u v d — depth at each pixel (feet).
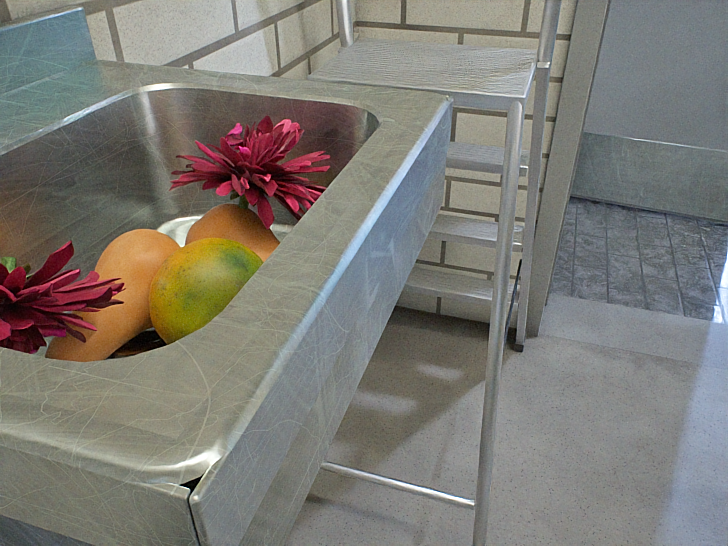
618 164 6.936
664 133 6.569
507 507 3.813
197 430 0.640
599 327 5.306
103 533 0.678
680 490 3.923
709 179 6.617
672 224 6.840
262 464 0.727
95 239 1.571
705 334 5.229
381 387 4.690
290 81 1.693
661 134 6.587
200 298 1.174
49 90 1.631
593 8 3.737
